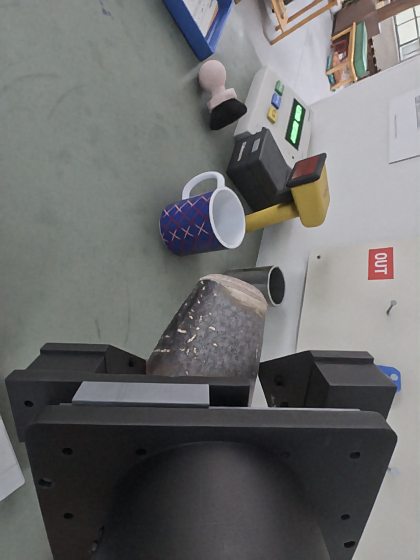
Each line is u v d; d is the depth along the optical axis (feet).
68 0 0.984
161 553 0.168
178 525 0.180
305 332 1.482
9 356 0.795
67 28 0.978
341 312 1.418
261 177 1.672
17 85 0.846
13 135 0.831
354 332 1.333
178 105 1.418
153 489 0.209
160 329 1.247
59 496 0.256
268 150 1.652
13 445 0.791
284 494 0.213
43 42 0.911
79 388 0.267
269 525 0.184
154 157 1.271
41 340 0.862
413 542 0.893
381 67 22.146
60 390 0.280
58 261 0.915
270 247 1.996
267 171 1.630
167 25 1.385
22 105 0.854
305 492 0.244
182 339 0.597
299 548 0.180
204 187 1.553
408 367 1.140
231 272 1.630
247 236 1.901
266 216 1.586
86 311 0.981
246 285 0.657
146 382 0.280
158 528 0.182
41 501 0.257
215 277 0.670
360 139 1.987
